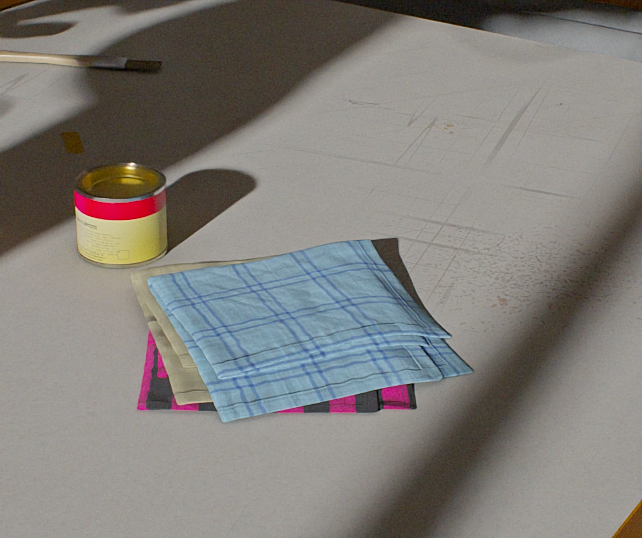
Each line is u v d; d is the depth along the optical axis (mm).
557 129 1261
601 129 1263
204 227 1067
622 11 1706
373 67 1402
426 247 1043
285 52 1439
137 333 922
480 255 1033
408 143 1225
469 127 1261
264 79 1365
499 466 796
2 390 857
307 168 1172
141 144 1212
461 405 851
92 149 1200
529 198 1125
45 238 1045
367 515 753
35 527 739
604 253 1040
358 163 1183
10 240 1041
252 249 1035
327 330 895
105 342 911
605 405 854
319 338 888
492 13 1816
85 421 829
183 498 764
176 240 1046
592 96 1339
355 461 797
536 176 1165
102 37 1472
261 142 1221
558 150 1217
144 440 812
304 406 843
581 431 829
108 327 928
